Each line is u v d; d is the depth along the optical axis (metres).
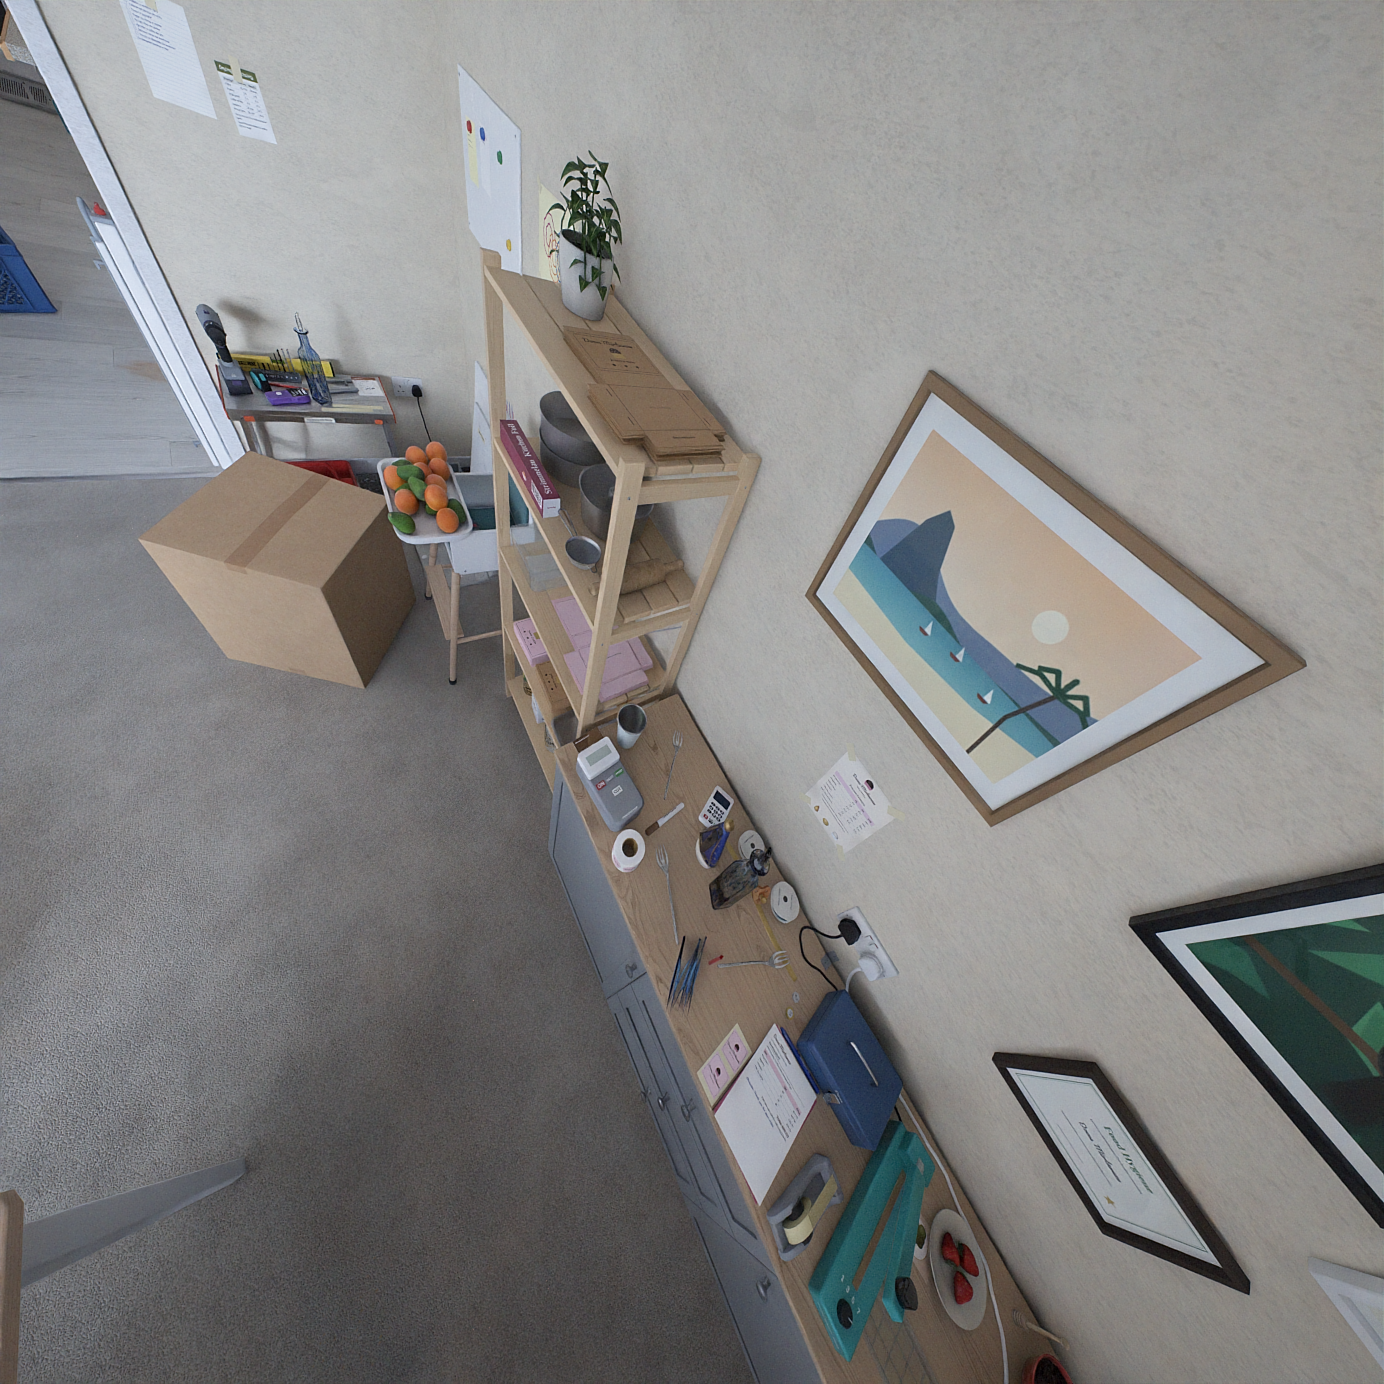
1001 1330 0.817
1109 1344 0.753
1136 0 0.391
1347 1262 0.490
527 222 1.398
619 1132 1.362
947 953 0.817
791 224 0.700
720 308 0.859
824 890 1.058
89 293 2.381
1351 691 0.393
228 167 1.514
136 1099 1.071
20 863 1.205
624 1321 1.167
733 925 1.042
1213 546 0.436
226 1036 1.176
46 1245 0.622
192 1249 0.993
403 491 1.449
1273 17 0.343
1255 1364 0.586
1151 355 0.436
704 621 1.174
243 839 1.405
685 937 0.985
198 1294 0.967
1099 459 0.485
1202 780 0.484
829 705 0.894
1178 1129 0.588
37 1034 1.069
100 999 1.132
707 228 0.835
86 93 1.290
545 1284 1.151
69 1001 1.112
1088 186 0.441
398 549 1.852
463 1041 1.342
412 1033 1.310
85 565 1.660
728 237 0.802
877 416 0.668
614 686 1.271
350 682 1.765
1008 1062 0.750
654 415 0.780
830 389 0.718
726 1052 0.896
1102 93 0.419
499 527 1.367
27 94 3.061
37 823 1.257
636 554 1.120
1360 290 0.343
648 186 0.931
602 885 1.103
